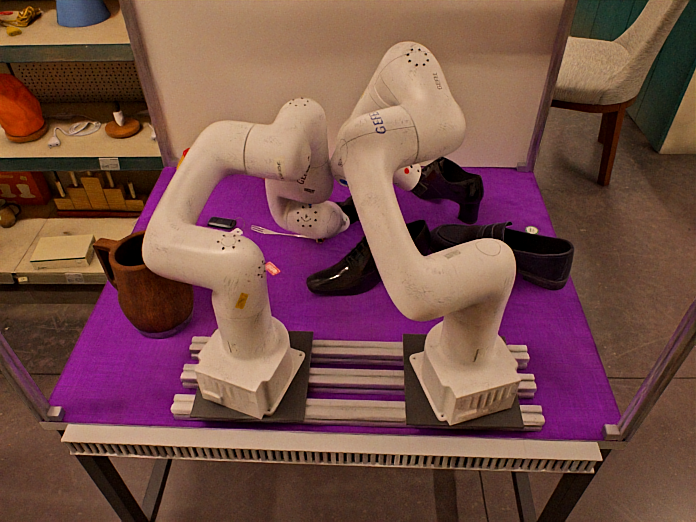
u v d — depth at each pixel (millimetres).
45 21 1601
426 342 859
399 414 859
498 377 809
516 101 1281
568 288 1093
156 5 1169
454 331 782
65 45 1472
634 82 2265
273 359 839
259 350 825
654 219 2384
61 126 1856
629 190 2539
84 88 1948
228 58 1242
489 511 1490
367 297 1083
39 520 1487
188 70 1266
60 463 1607
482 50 1204
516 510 1490
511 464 857
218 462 1604
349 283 1069
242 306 748
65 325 1993
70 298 2042
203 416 855
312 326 1031
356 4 1150
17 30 1521
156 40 1221
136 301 938
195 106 1328
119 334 1024
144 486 1554
